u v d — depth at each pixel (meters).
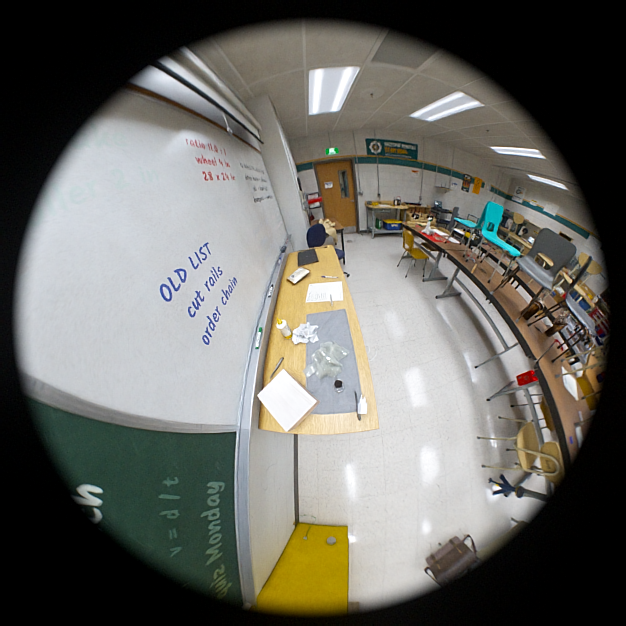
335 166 2.041
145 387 0.149
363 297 1.868
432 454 0.551
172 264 0.263
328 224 2.139
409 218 2.434
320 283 1.092
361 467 0.691
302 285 1.129
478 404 0.601
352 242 3.092
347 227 3.407
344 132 1.272
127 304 0.137
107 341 0.085
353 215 3.098
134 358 0.141
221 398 0.386
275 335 0.865
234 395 0.457
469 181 1.214
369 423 0.452
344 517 0.382
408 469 0.550
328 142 1.506
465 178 1.215
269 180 1.107
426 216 2.317
